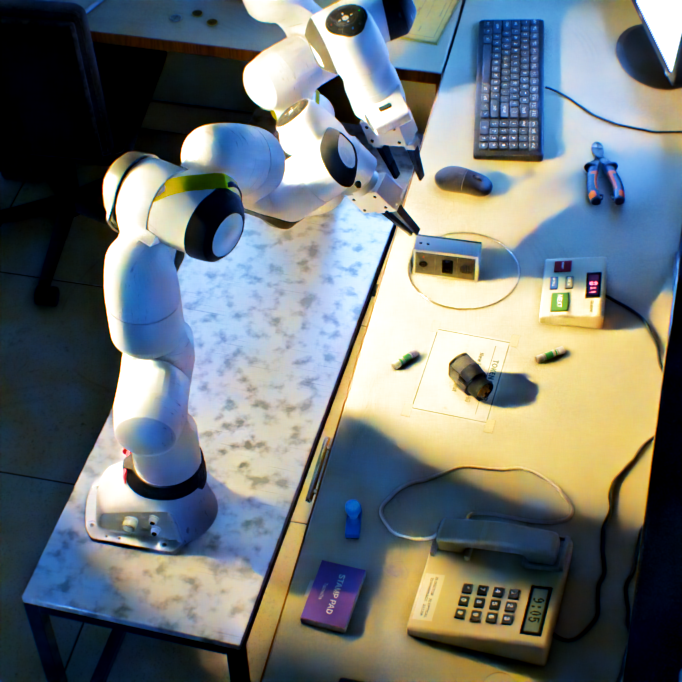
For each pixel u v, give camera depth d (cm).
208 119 433.4
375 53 257.2
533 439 267.6
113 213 234.1
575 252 297.1
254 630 332.7
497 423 270.1
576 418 270.4
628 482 261.2
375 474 263.4
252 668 326.6
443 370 278.3
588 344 281.6
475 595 242.6
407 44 340.2
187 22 347.1
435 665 239.2
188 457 261.5
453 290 291.2
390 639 242.3
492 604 240.4
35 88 344.1
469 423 270.2
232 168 234.4
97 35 346.3
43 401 375.9
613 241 298.8
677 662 202.1
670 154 314.8
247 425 290.6
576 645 240.9
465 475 262.9
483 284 292.1
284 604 247.1
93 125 350.9
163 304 234.4
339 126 270.9
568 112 324.0
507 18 345.5
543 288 288.3
